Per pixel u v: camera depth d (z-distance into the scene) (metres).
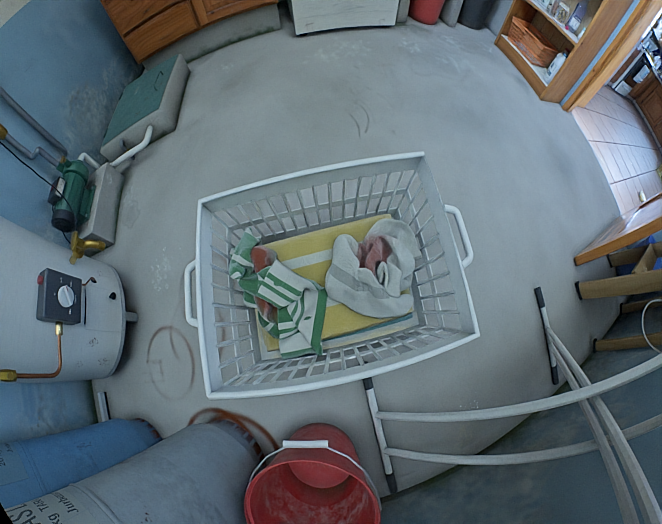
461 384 0.564
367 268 0.513
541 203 0.738
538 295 0.614
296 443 0.346
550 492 0.209
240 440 0.457
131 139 0.749
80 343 0.330
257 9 0.916
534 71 0.914
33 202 0.345
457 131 0.825
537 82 0.932
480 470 0.415
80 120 0.580
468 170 0.769
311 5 0.857
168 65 0.821
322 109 0.845
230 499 0.275
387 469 0.481
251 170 0.764
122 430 0.372
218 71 0.968
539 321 0.605
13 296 0.140
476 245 0.685
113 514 0.089
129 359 0.565
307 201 0.727
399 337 0.610
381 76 0.915
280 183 0.472
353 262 0.507
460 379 0.569
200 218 0.439
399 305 0.496
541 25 0.816
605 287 0.477
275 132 0.813
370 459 0.510
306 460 0.308
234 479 0.325
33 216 0.347
